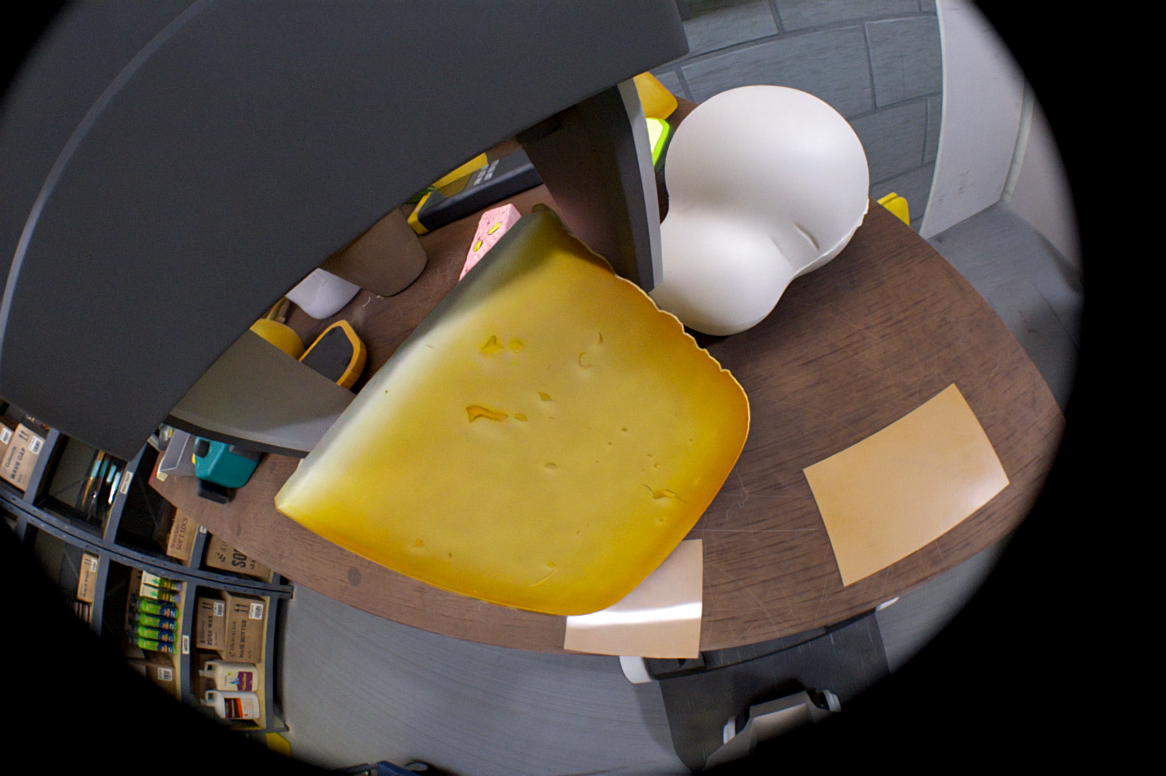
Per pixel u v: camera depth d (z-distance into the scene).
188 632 0.430
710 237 0.100
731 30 0.350
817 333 0.103
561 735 0.286
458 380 0.062
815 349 0.100
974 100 0.267
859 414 0.075
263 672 0.516
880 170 0.495
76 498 0.529
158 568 0.549
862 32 0.275
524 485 0.063
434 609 0.097
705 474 0.078
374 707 0.443
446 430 0.060
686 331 0.138
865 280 0.100
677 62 0.411
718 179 0.094
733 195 0.092
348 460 0.054
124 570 0.522
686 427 0.076
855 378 0.083
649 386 0.074
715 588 0.065
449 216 0.353
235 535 0.188
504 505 0.062
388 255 0.273
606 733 0.262
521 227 0.069
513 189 0.318
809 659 0.191
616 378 0.071
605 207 0.056
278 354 0.070
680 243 0.108
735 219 0.096
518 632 0.079
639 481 0.071
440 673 0.550
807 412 0.088
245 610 0.738
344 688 0.524
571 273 0.070
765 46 0.359
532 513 0.063
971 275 0.505
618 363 0.072
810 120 0.072
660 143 0.191
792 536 0.064
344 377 0.224
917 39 0.225
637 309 0.074
